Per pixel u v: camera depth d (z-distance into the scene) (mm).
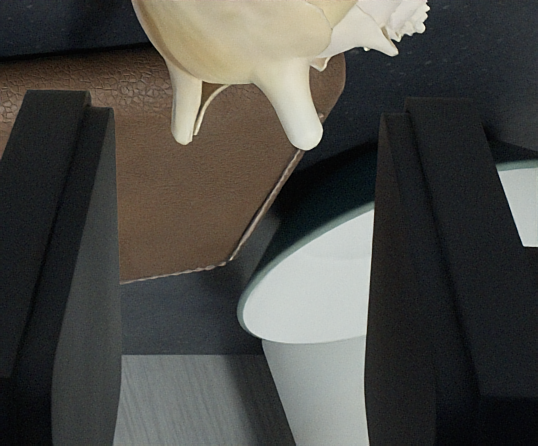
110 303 108
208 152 292
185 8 194
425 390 78
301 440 434
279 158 306
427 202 92
